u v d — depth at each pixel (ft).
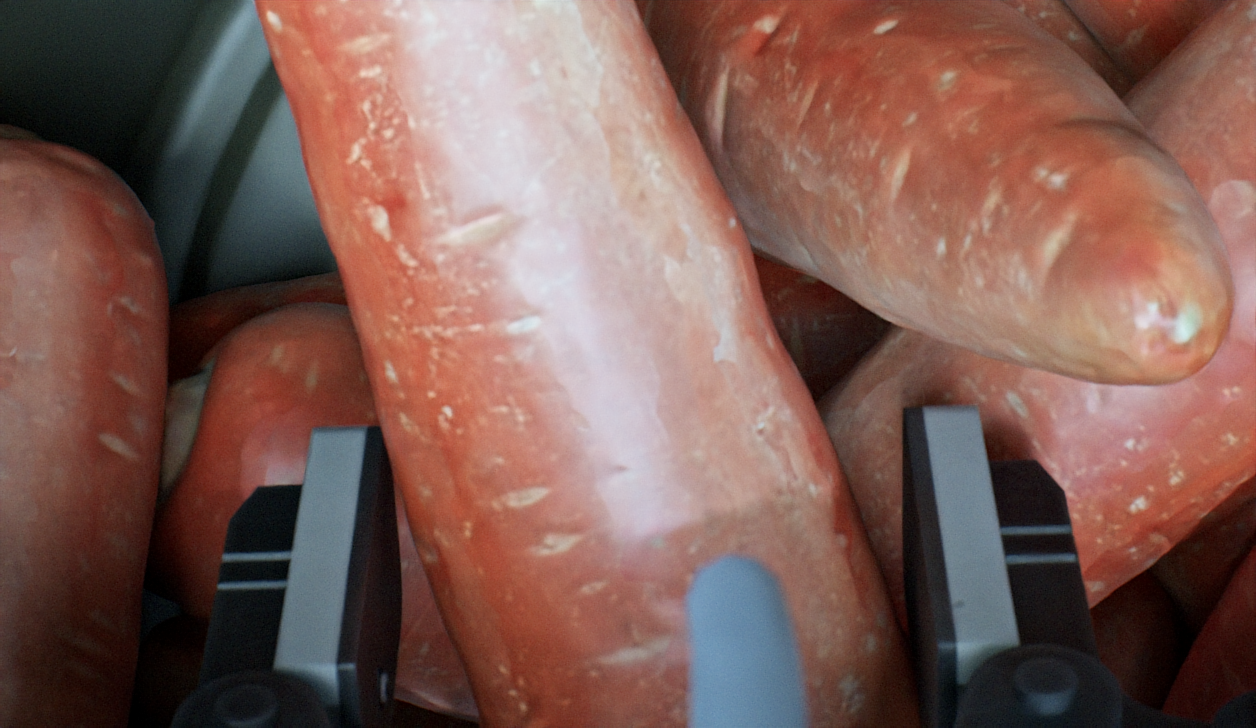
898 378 1.007
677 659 0.873
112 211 1.063
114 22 1.252
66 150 1.075
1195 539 1.109
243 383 1.080
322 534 0.886
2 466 0.994
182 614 1.354
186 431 1.093
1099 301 0.817
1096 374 0.837
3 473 0.993
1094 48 1.151
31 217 1.037
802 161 0.950
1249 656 0.960
